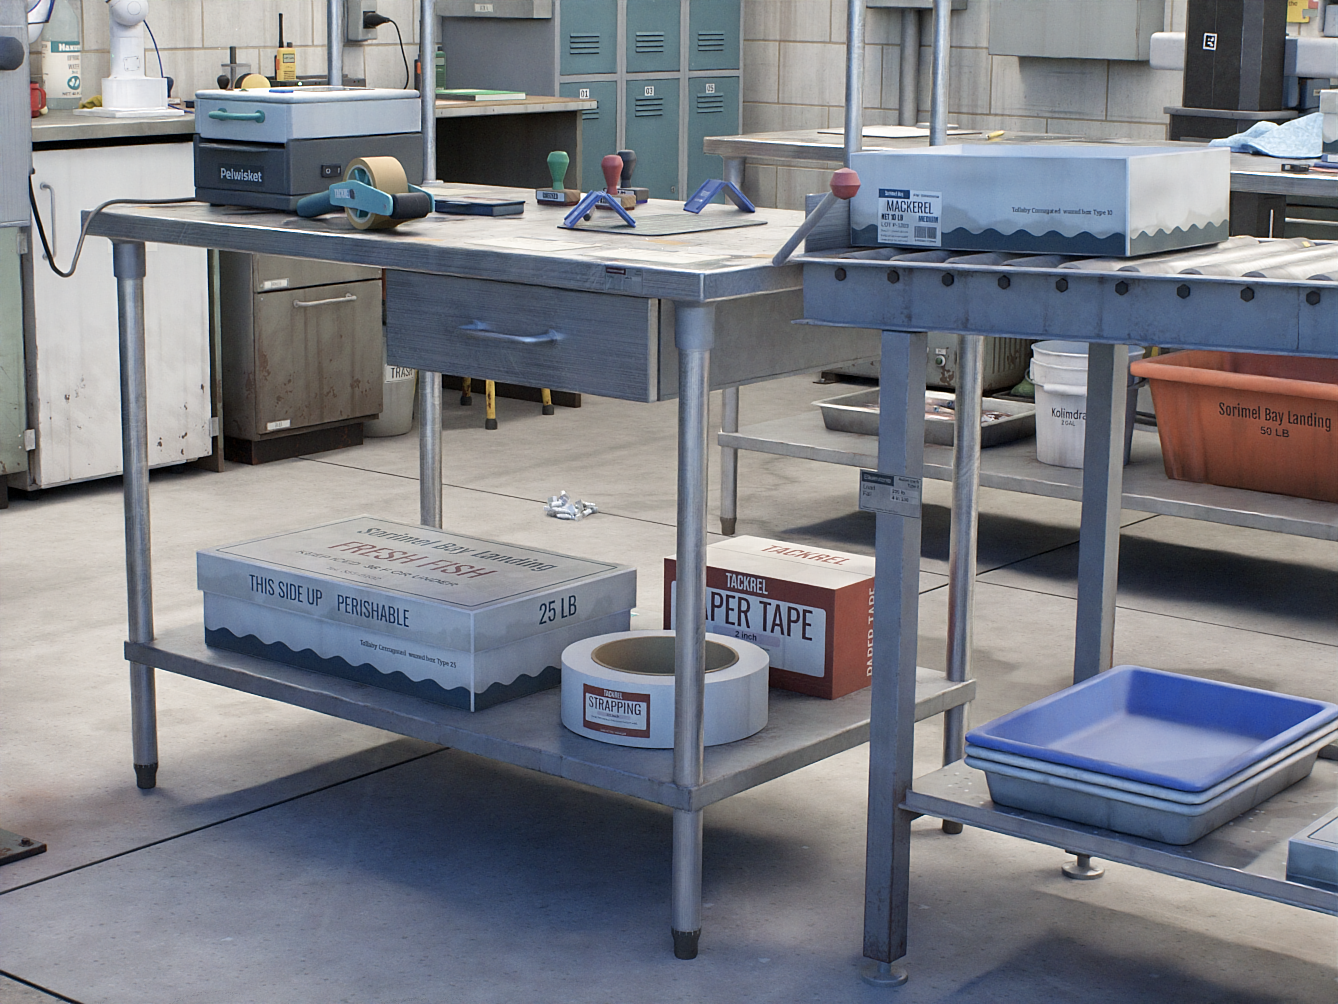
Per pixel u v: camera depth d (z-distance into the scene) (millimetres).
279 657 3680
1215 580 5264
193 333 6125
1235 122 5820
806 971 3166
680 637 3111
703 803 3162
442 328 3279
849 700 3530
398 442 6699
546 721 3414
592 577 3614
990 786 3074
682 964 3184
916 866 3546
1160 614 4983
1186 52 5932
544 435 6826
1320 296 2656
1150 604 5055
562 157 3785
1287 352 2662
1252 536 5687
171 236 3543
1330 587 5214
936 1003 3071
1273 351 2671
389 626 3516
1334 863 2809
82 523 5675
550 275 3111
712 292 2982
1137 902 3415
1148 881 3495
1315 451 4895
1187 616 4962
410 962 3179
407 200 3328
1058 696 3224
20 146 1880
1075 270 2825
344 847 3595
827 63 8154
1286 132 5121
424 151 4152
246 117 3586
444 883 3458
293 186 3589
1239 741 3229
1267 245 3058
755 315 3227
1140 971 3176
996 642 4752
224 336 6319
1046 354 5208
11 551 5393
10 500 5911
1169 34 6121
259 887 3432
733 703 3317
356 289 6483
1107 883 3486
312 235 3364
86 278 5847
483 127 7314
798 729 3391
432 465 4231
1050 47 7448
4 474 5754
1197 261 2903
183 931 3270
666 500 6001
